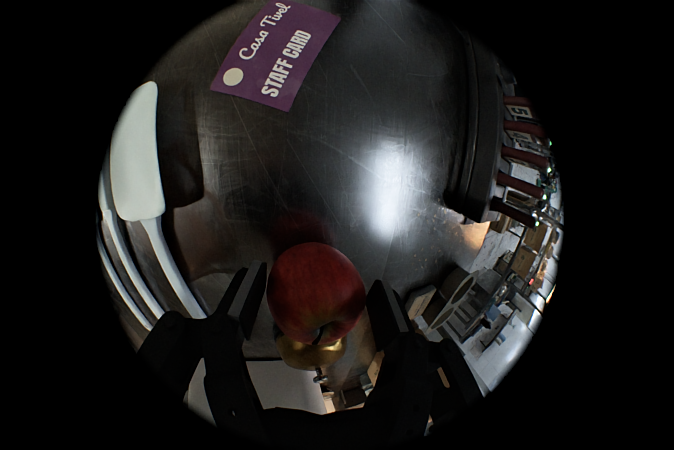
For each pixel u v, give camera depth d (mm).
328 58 73
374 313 83
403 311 74
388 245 145
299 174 100
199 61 50
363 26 64
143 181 57
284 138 89
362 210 122
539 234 599
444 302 303
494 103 103
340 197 114
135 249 78
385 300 76
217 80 61
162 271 94
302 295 70
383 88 89
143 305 97
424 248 217
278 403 122
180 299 100
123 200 52
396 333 58
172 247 91
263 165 92
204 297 116
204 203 89
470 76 119
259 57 62
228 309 54
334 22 59
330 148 98
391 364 55
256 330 149
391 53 77
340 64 76
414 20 82
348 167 106
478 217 160
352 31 65
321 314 69
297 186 103
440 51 105
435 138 151
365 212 124
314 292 71
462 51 105
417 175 164
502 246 3022
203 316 115
